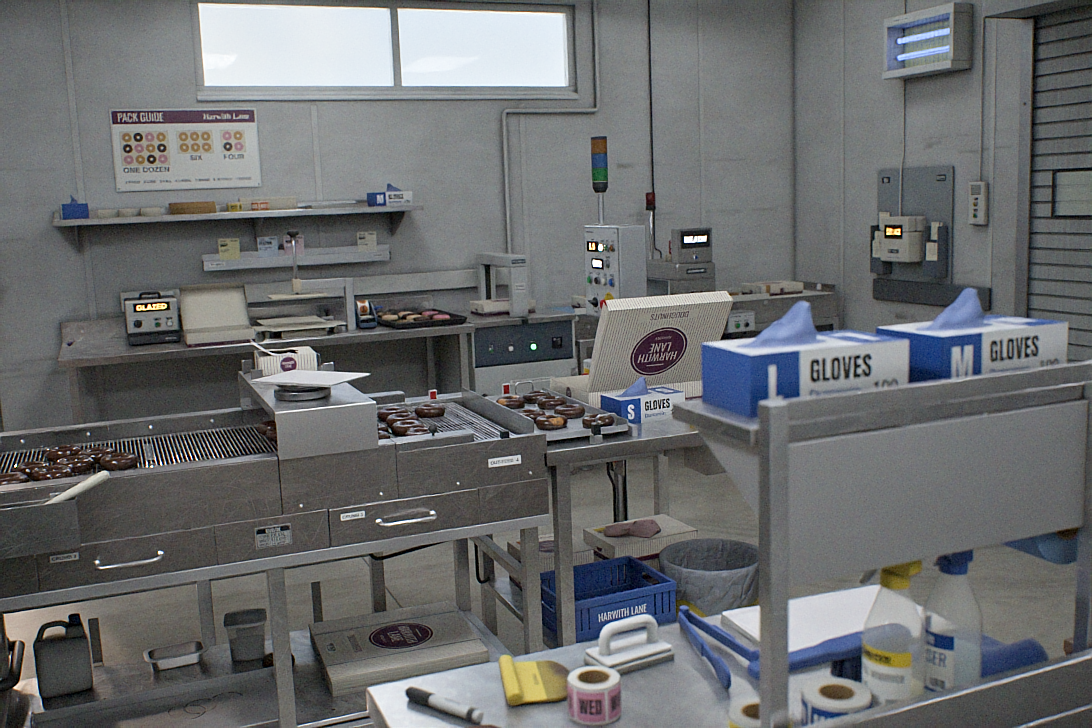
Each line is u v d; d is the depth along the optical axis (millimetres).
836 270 6782
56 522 2346
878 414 1262
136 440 3075
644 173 6674
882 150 6279
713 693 1475
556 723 1408
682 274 6117
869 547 1269
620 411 3111
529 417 3083
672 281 6153
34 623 4086
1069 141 4995
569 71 6430
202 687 2934
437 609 3332
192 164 5652
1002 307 5546
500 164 6309
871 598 1758
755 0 6816
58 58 5349
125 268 5598
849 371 1280
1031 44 5108
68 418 5585
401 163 6084
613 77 6512
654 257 6777
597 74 6437
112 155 5503
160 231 5640
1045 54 5072
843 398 1215
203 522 2517
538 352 5817
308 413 2574
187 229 5691
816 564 1242
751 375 1237
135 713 2807
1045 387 1334
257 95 5737
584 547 3430
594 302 4000
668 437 2970
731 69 6814
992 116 5482
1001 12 4951
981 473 1322
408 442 2685
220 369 5849
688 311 3207
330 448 2606
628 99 6568
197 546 2519
